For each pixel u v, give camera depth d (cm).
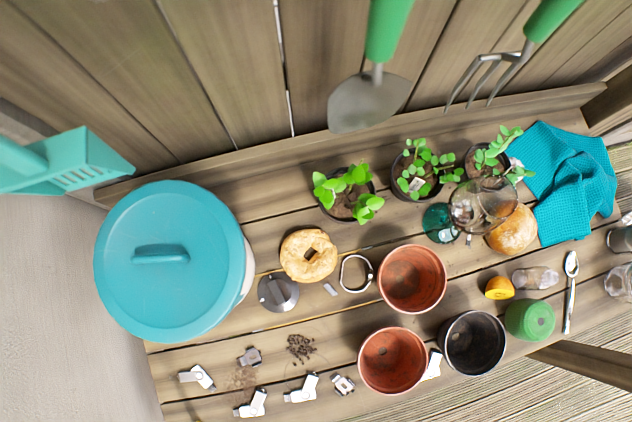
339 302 59.2
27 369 36.1
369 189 57.1
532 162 65.2
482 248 61.8
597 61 57.6
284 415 55.1
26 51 26.2
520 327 53.2
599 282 61.2
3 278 36.2
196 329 39.2
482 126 66.5
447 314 59.3
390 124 56.1
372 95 36.7
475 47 45.8
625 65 62.8
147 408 59.8
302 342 57.4
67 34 25.8
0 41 24.6
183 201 42.2
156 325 39.2
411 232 61.9
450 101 42.2
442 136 65.7
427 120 57.1
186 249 41.1
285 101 49.4
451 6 36.1
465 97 63.2
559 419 129.2
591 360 81.5
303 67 42.2
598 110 64.7
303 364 56.5
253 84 43.0
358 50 41.3
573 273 60.8
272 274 58.9
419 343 51.4
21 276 39.0
